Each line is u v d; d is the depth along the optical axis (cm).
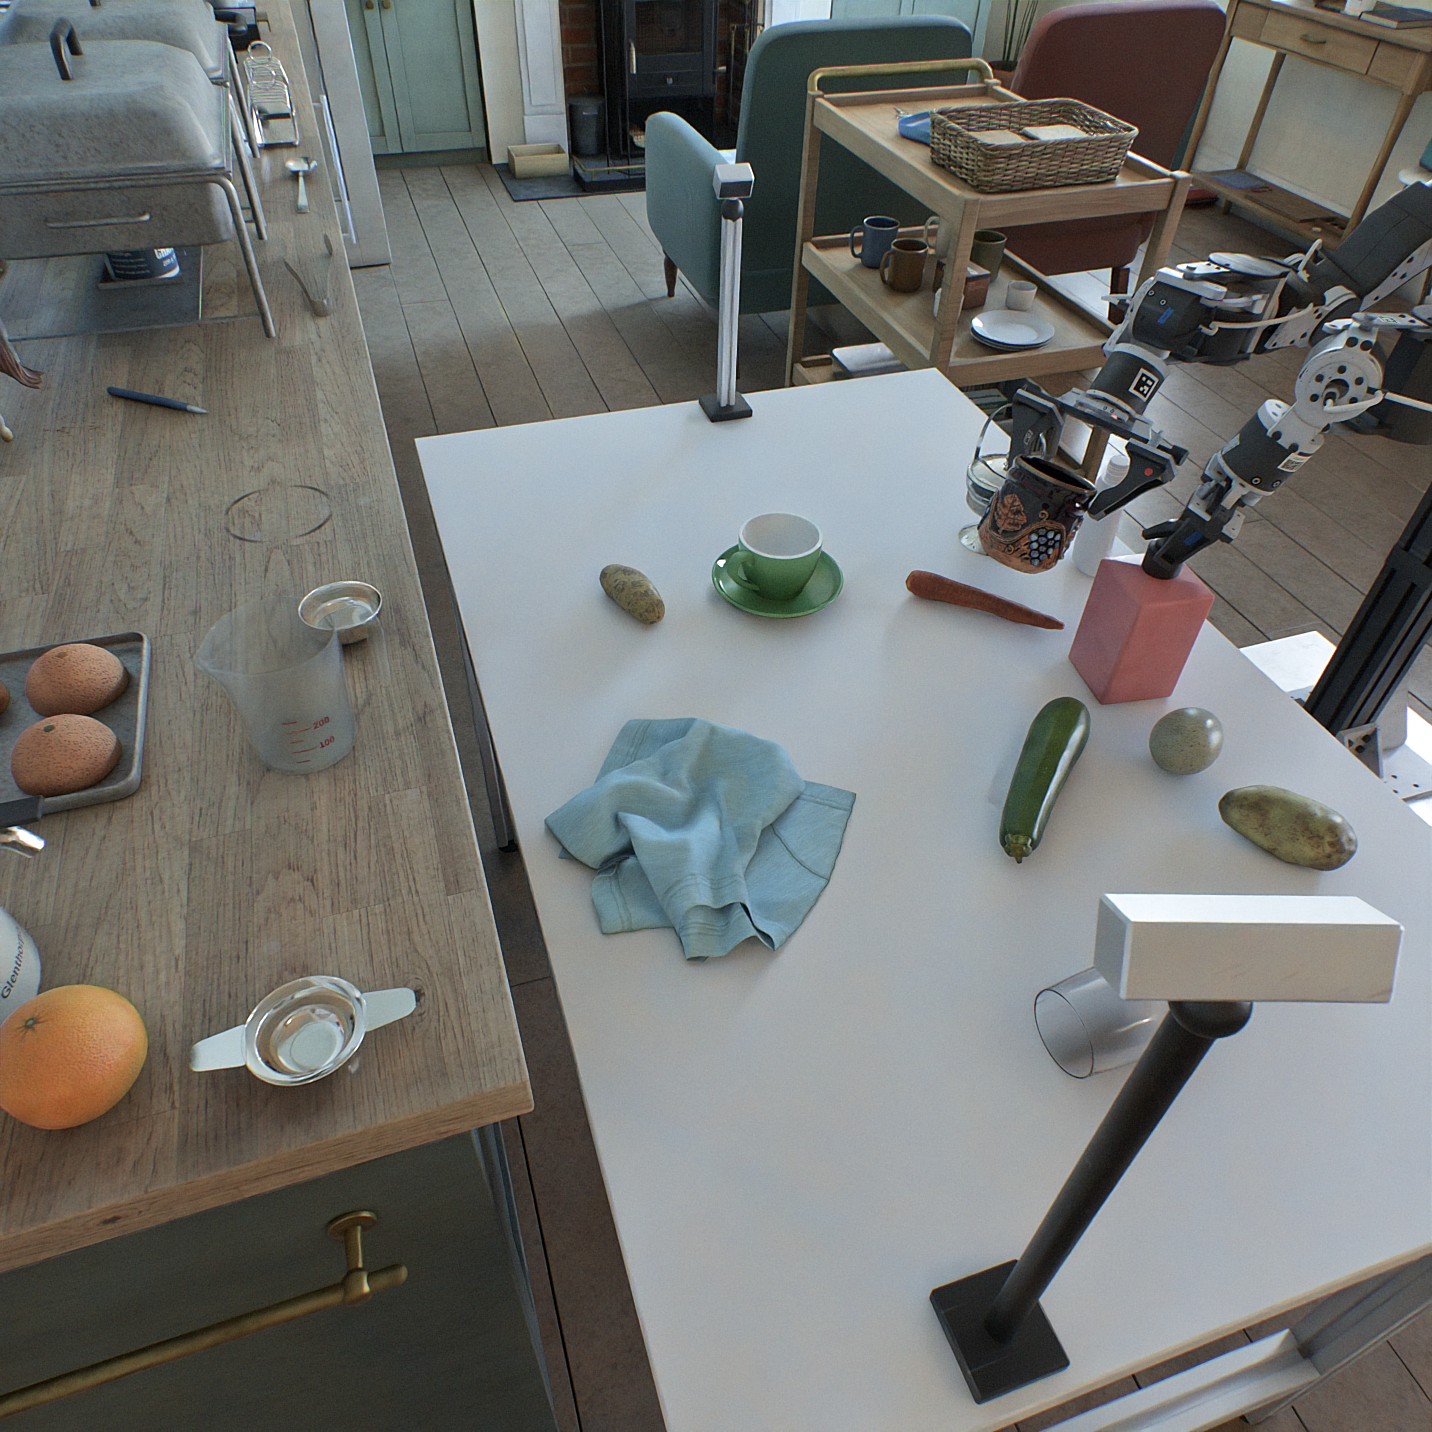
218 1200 60.7
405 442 297.4
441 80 452.1
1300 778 97.1
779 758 92.6
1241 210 447.7
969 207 189.1
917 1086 74.3
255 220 156.6
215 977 67.6
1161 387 332.3
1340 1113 73.7
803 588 115.1
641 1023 77.4
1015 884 87.5
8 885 72.6
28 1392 60.1
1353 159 397.7
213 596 96.4
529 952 175.9
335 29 339.4
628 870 86.2
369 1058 63.8
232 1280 67.6
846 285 241.2
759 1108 72.9
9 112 114.5
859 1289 64.7
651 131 332.8
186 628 93.0
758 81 268.7
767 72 267.4
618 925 82.7
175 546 102.0
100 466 112.2
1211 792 95.6
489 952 69.4
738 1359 61.8
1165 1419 110.4
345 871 74.0
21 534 102.8
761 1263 65.6
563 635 109.9
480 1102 62.9
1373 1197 69.6
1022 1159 70.8
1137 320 100.3
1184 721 93.9
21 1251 57.7
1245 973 34.4
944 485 133.3
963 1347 61.5
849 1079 74.6
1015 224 195.1
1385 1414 130.8
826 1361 61.9
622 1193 68.5
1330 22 354.6
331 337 136.4
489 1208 72.6
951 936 83.6
